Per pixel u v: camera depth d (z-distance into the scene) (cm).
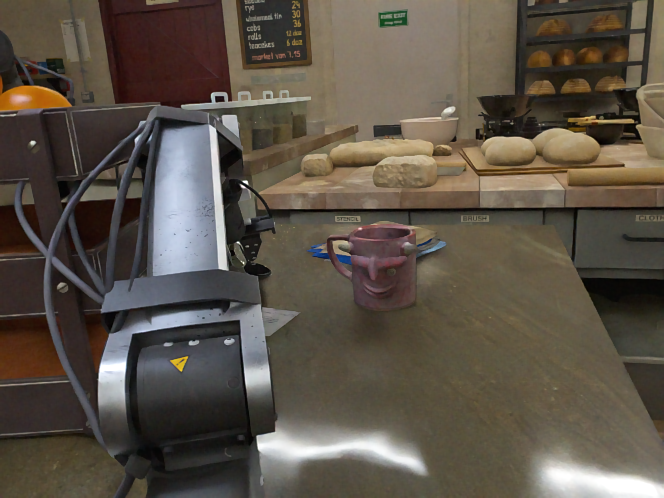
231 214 82.2
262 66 389.1
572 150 152.9
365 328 69.0
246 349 30.9
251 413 30.1
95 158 46.7
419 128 220.2
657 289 196.3
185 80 412.8
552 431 46.6
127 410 29.2
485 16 348.2
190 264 36.1
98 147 47.5
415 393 53.7
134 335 32.9
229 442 30.7
